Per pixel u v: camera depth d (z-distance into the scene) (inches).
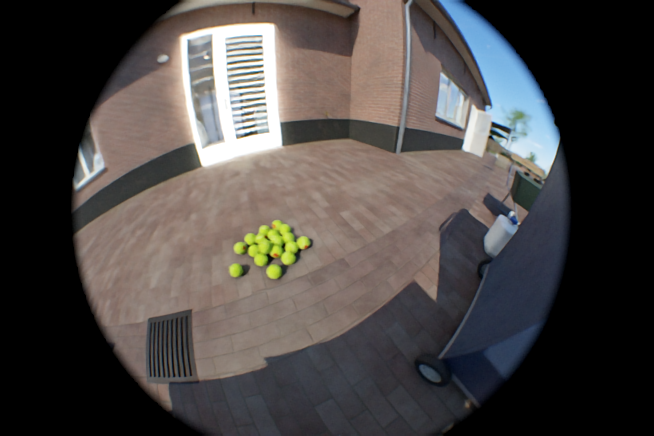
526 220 10.02
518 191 22.74
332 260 28.74
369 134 110.15
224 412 6.19
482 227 33.19
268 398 9.54
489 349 4.35
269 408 8.35
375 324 18.38
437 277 23.31
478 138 160.39
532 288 3.64
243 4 32.31
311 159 79.72
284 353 15.15
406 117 84.24
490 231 26.23
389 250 30.00
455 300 18.60
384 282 24.15
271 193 50.30
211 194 51.91
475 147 171.93
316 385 11.65
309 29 62.37
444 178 64.20
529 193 18.75
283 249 31.00
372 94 90.41
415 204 44.09
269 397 9.69
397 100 75.56
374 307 20.63
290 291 23.39
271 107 91.32
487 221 35.32
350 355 14.98
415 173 66.51
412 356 13.29
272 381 11.66
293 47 68.41
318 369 13.52
